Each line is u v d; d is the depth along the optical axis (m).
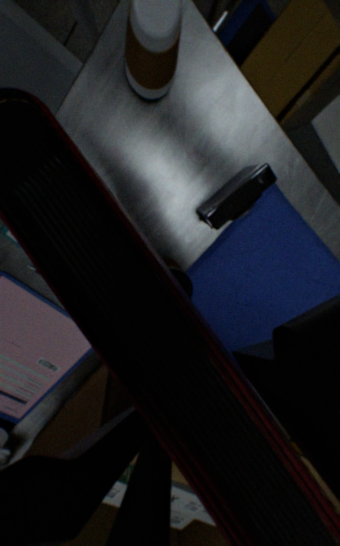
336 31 0.671
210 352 0.063
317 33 0.668
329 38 0.676
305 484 0.059
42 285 0.383
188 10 0.266
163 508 0.060
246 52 0.863
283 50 0.675
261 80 0.697
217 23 0.584
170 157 0.324
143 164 0.325
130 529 0.055
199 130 0.314
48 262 0.073
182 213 0.358
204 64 0.286
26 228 0.075
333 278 0.429
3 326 0.402
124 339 0.073
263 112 0.313
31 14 0.892
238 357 0.082
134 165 0.324
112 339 0.074
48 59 0.704
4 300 0.383
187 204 0.353
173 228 0.366
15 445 0.532
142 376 0.075
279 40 0.665
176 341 0.070
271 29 0.654
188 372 0.074
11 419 0.494
